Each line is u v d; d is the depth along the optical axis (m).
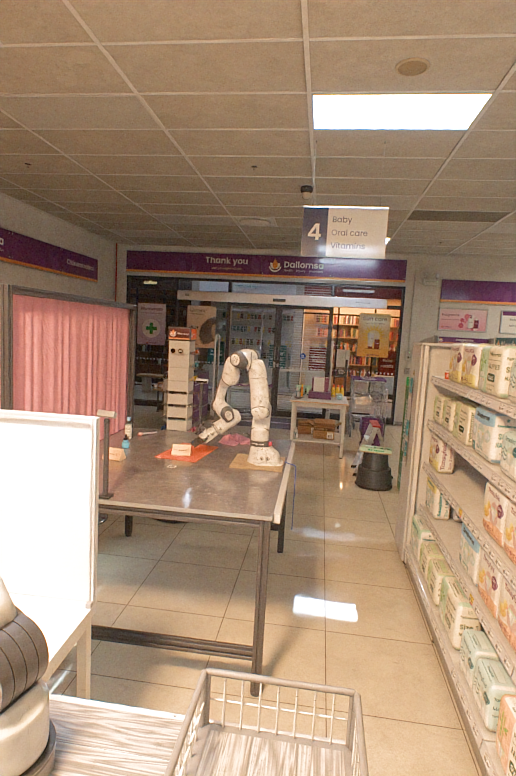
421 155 4.296
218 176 5.181
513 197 5.358
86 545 1.600
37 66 3.139
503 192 5.215
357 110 3.491
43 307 2.604
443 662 2.541
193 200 6.241
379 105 3.398
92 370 3.231
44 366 2.660
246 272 9.722
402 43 2.680
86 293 8.859
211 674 0.876
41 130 4.199
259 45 2.774
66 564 1.616
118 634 2.344
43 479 1.591
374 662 2.578
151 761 0.822
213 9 2.481
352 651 2.658
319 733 2.100
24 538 1.622
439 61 2.833
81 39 2.812
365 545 4.018
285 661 2.548
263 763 0.816
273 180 5.234
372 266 9.391
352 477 5.930
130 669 2.426
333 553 3.838
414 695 2.355
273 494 2.474
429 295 9.328
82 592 1.620
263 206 6.324
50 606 1.584
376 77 3.046
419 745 2.066
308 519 4.512
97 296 9.295
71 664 2.439
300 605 3.079
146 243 9.734
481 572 2.297
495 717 1.897
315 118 3.658
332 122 3.711
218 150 4.441
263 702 2.258
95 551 1.591
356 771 0.748
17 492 1.606
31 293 2.397
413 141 4.002
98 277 9.282
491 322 9.233
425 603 2.882
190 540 3.931
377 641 2.758
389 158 4.409
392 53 2.779
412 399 3.746
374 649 2.685
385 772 1.929
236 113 3.661
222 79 3.175
